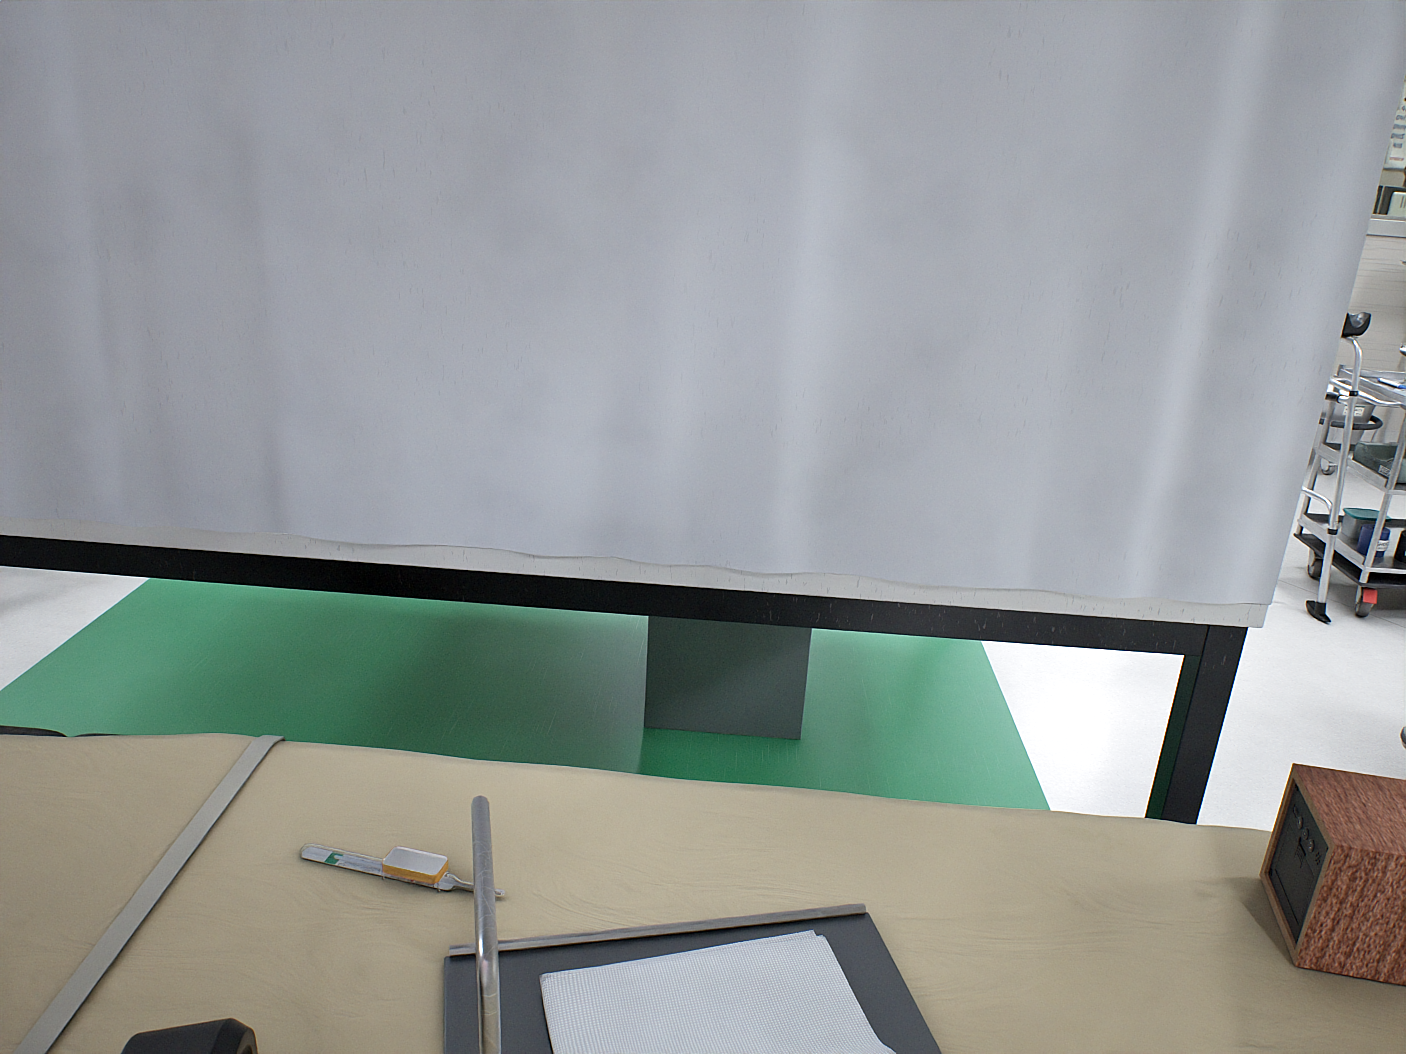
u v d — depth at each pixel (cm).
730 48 96.0
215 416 110.8
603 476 111.3
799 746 192.8
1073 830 68.3
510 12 96.2
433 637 224.6
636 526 112.7
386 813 66.2
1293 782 61.6
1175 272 99.9
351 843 63.3
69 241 105.3
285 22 97.1
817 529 111.9
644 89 97.8
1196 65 93.8
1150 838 67.9
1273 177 96.9
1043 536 110.5
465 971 53.7
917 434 107.0
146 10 97.6
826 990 52.8
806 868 63.6
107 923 55.9
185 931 55.7
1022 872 64.2
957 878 63.4
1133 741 245.4
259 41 98.2
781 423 107.1
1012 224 99.3
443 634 226.1
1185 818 123.0
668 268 102.8
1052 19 93.2
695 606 117.3
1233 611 112.7
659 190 100.5
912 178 99.1
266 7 97.0
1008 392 104.9
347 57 97.7
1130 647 115.9
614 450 110.4
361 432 110.1
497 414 109.7
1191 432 105.9
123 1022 49.9
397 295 105.5
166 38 98.2
